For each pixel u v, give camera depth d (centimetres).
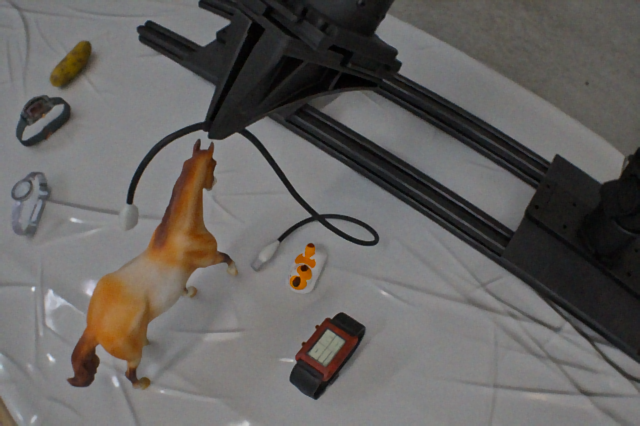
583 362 42.4
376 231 51.0
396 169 52.7
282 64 27.1
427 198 50.0
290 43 24.0
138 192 52.4
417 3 106.8
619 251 42.2
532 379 41.5
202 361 41.6
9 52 69.9
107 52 68.6
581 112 93.4
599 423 38.3
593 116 91.5
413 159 57.3
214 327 43.6
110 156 55.4
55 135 57.4
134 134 57.8
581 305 42.3
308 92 29.7
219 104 28.2
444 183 55.4
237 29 26.4
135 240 48.7
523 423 38.9
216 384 40.4
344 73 31.0
